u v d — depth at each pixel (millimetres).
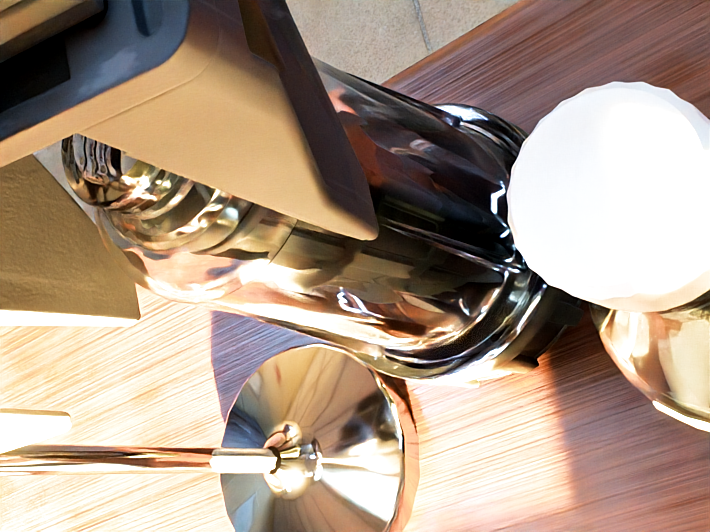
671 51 267
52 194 192
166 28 99
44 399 390
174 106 108
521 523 269
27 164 189
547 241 129
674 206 120
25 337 403
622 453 256
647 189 122
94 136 111
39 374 395
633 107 125
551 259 128
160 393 355
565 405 267
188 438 344
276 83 112
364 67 1288
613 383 261
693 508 244
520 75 292
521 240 131
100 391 373
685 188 119
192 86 104
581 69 281
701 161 119
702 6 264
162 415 353
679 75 265
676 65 265
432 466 287
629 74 273
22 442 190
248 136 121
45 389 391
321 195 149
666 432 251
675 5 269
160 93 104
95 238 198
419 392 294
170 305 360
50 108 104
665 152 122
